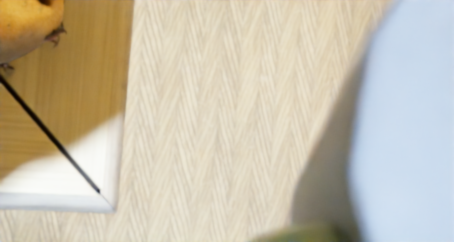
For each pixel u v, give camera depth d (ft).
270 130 4.371
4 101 1.356
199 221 4.223
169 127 4.160
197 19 4.214
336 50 4.518
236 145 4.298
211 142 4.245
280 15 4.389
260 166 4.350
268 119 4.366
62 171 1.392
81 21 1.404
